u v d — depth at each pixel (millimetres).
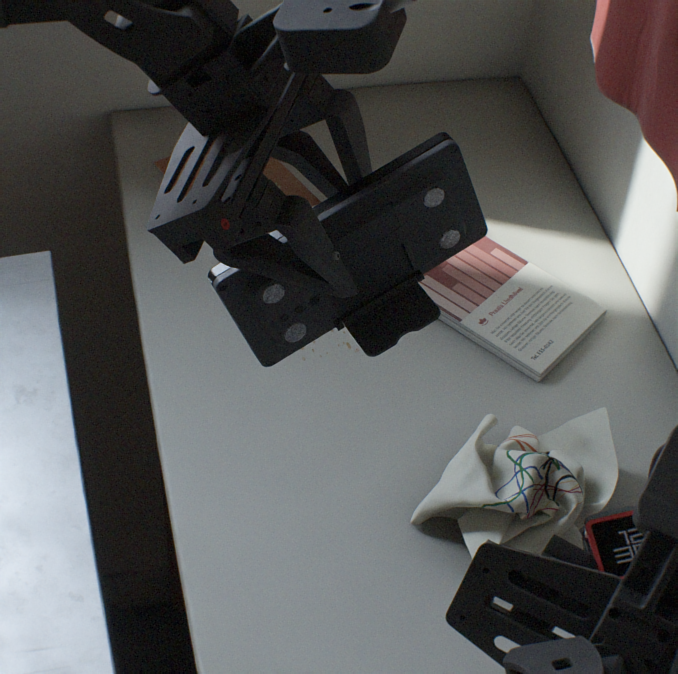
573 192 1168
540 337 1022
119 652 1804
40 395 975
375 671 821
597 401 992
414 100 1254
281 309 662
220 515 903
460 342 1030
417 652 832
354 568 877
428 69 1271
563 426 943
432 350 1022
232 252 618
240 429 958
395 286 695
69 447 941
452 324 1037
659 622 483
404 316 683
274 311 661
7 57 1154
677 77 794
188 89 584
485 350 1025
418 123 1228
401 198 652
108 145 1256
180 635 1831
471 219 689
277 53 551
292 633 839
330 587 865
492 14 1236
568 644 479
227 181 559
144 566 1810
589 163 1155
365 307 692
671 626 481
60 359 1001
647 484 482
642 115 847
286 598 857
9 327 1022
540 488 886
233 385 987
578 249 1114
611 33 854
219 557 878
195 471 928
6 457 931
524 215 1142
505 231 1125
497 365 1014
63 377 988
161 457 945
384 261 676
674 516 477
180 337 1020
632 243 1084
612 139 1095
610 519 628
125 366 1496
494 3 1227
